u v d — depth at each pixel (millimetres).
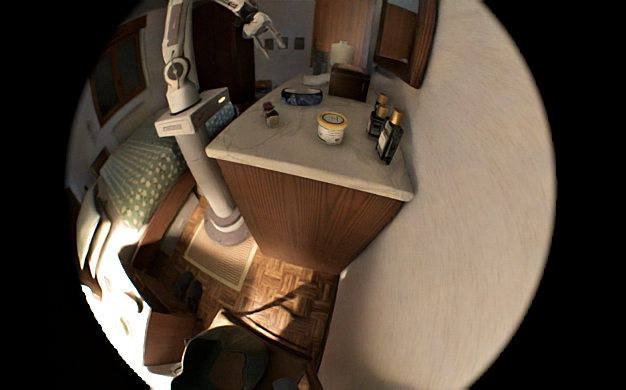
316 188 355
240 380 230
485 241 93
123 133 1180
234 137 356
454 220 164
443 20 115
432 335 109
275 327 710
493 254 74
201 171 684
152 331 208
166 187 775
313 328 726
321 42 1888
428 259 203
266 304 801
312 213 431
